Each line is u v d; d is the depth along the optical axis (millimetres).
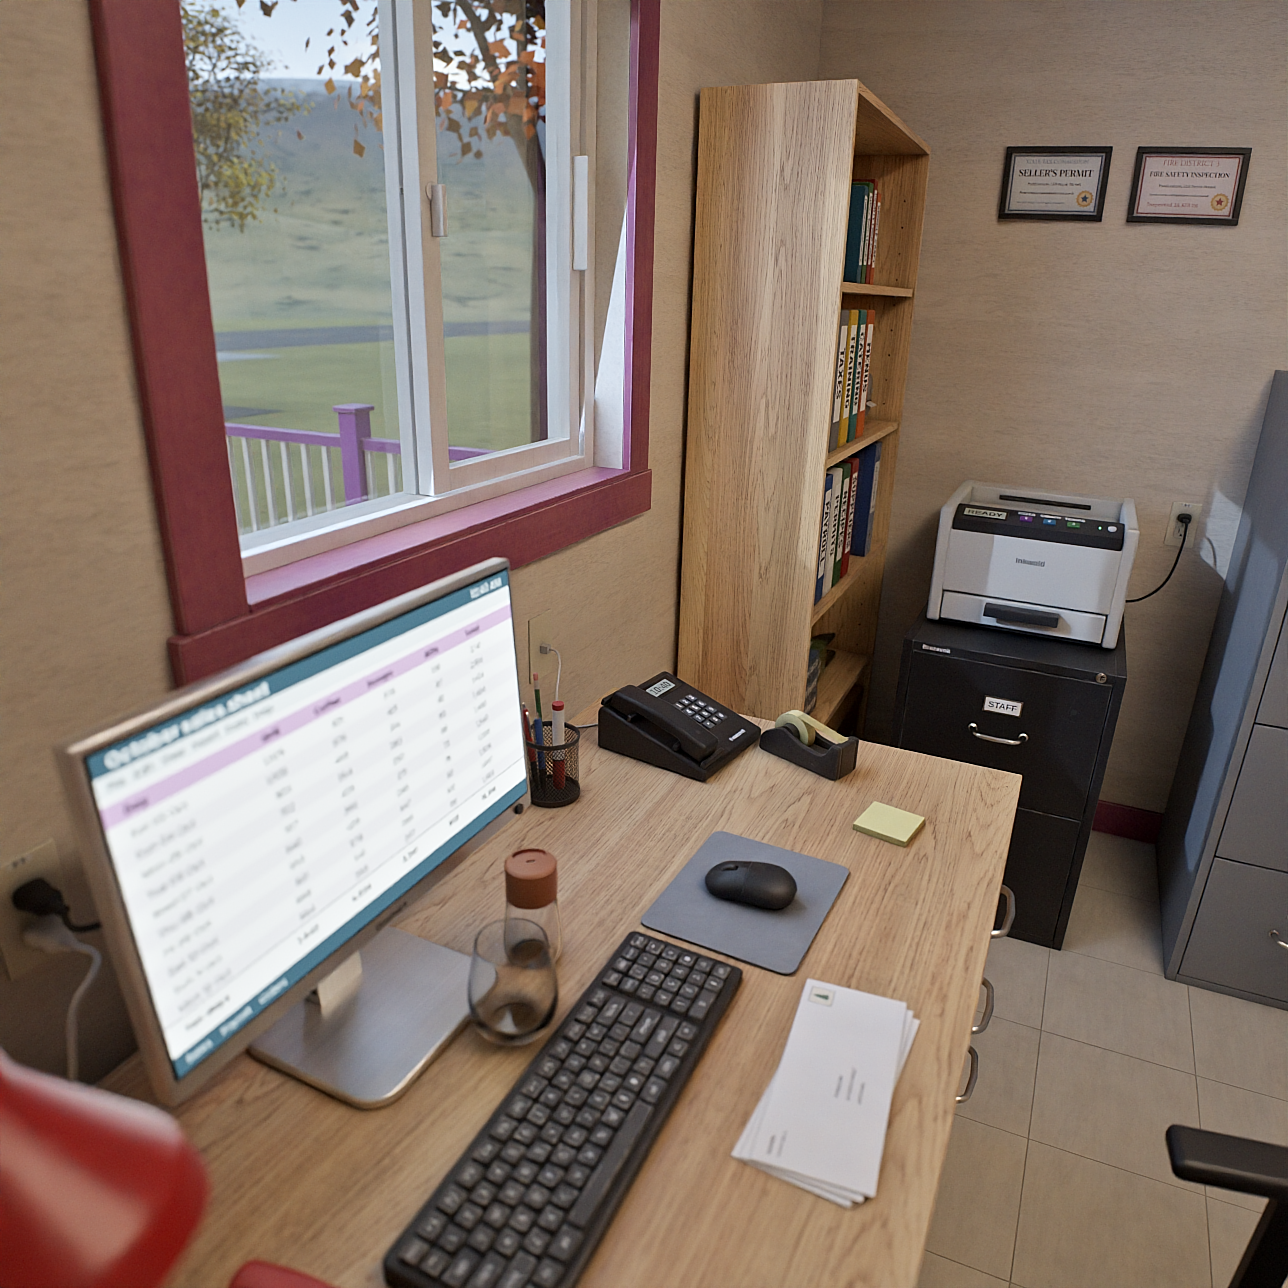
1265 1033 1897
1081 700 1947
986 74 2177
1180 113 2035
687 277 1834
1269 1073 1793
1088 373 2297
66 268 733
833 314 1729
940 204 2317
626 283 1604
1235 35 1941
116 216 758
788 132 1657
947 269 2360
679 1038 879
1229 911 1949
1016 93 2164
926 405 2493
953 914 1096
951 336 2409
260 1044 859
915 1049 893
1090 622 2017
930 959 1019
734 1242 701
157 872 622
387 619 812
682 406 1927
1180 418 2239
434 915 1070
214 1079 831
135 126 743
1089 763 1982
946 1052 890
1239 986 1989
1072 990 2024
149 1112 370
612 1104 801
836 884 1142
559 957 1009
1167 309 2176
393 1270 651
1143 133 2080
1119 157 2116
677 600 2096
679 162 1710
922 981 985
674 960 977
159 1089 651
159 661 888
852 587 2699
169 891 632
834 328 1737
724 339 1835
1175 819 2347
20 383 717
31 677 771
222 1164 747
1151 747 2521
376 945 999
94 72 718
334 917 789
